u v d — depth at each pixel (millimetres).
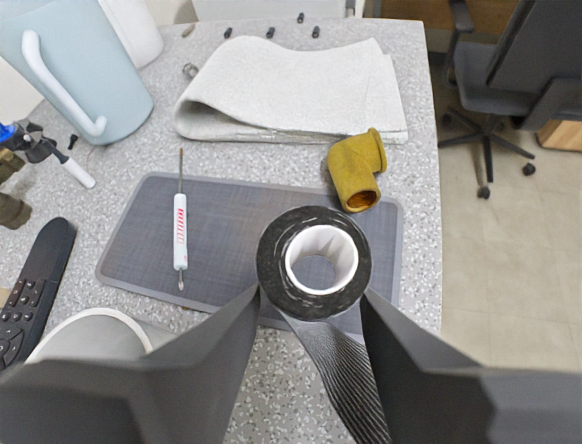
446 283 1087
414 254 238
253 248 254
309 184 287
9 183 348
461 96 996
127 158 339
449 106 1435
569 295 989
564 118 895
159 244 267
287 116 306
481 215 1213
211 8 671
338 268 134
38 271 255
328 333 121
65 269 269
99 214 300
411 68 366
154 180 309
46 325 240
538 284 1027
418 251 239
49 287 247
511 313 990
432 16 1397
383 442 103
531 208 1196
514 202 1223
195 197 290
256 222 267
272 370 205
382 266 232
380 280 226
